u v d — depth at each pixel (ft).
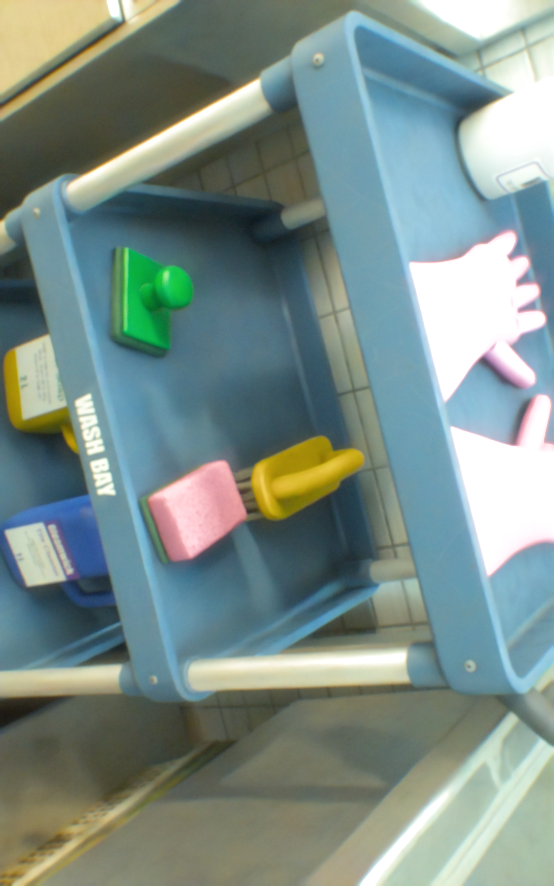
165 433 2.813
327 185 1.959
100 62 2.610
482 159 2.582
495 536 2.150
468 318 2.221
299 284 3.459
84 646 3.610
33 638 3.466
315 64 1.929
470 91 2.582
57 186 2.478
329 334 3.584
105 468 2.489
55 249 2.480
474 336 2.257
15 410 3.542
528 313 2.662
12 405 3.551
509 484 2.254
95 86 2.762
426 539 1.945
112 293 2.726
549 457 2.465
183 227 3.099
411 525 1.961
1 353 3.618
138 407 2.738
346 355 3.553
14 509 3.516
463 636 1.927
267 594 3.064
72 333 2.489
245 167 3.701
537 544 2.512
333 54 1.905
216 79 2.936
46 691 2.854
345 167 1.928
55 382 3.391
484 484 2.117
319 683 2.225
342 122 1.916
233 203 3.159
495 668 1.896
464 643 1.928
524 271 2.720
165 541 2.636
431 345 2.084
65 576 3.255
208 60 2.777
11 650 3.376
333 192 1.953
